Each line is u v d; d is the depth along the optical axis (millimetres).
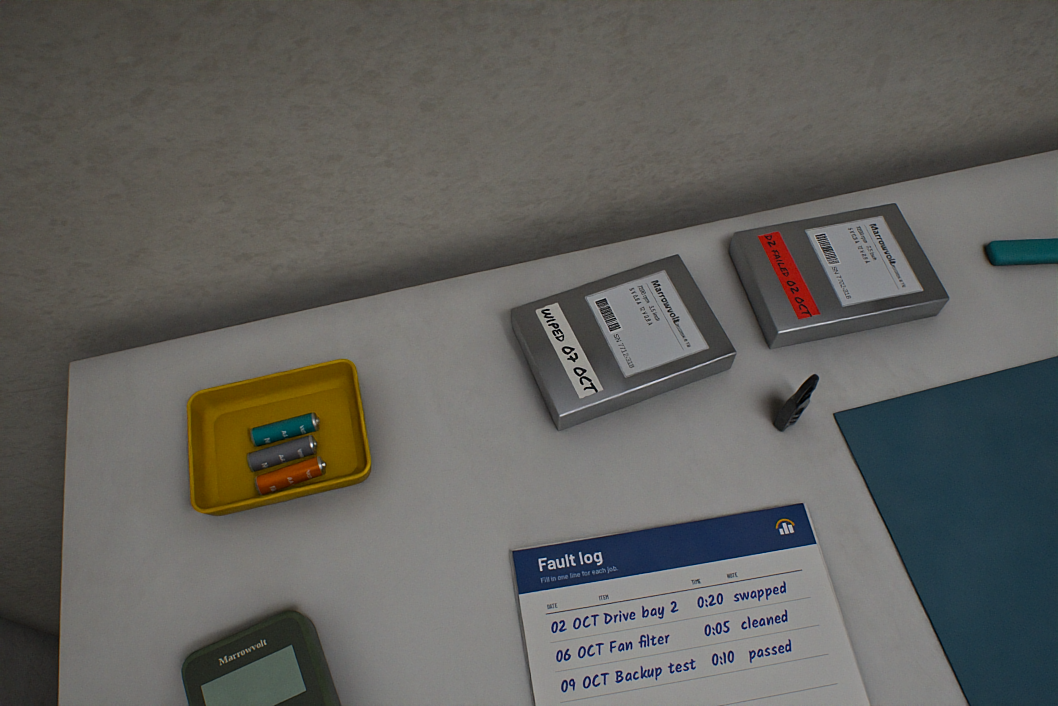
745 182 698
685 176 671
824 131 664
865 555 552
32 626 1222
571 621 530
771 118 634
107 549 567
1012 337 636
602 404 591
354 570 556
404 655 527
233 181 553
